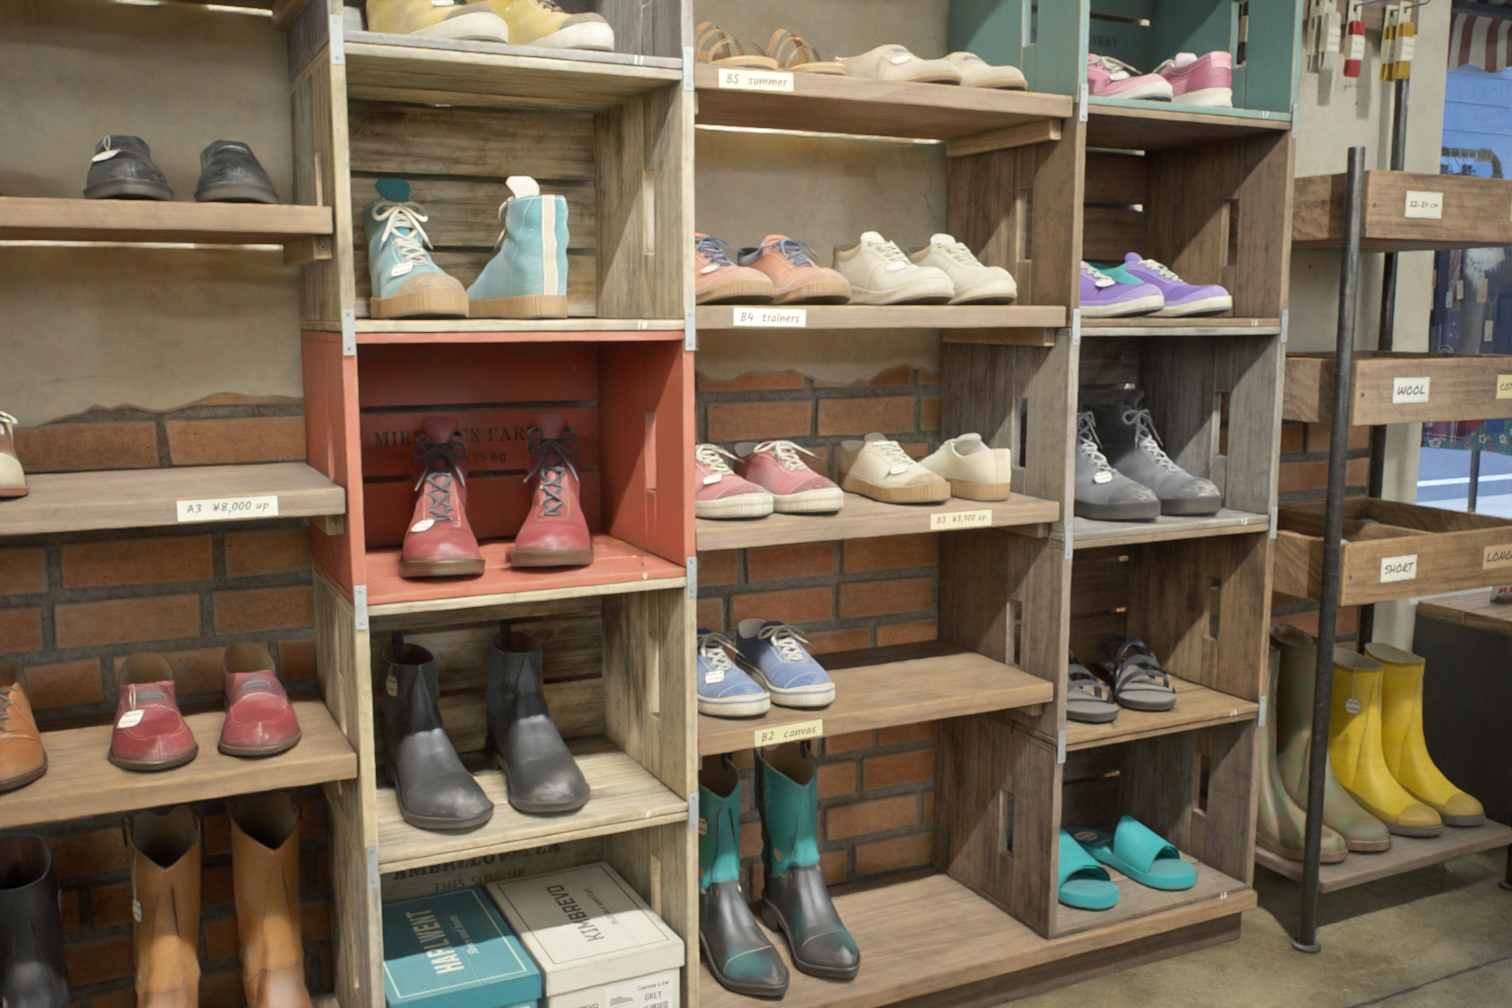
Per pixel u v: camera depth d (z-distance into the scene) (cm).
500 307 172.8
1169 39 235.1
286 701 168.3
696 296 181.7
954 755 234.2
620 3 184.5
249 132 180.2
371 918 164.6
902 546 235.0
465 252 195.0
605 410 200.3
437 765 177.7
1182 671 242.4
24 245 170.5
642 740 195.4
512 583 167.2
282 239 164.9
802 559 226.6
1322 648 224.0
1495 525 252.1
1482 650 281.8
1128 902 225.0
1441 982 220.3
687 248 170.9
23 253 170.5
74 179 171.9
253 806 187.4
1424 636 294.1
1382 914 245.4
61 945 170.7
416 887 200.3
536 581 168.5
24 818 146.7
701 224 210.4
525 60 158.9
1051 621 207.8
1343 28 264.1
